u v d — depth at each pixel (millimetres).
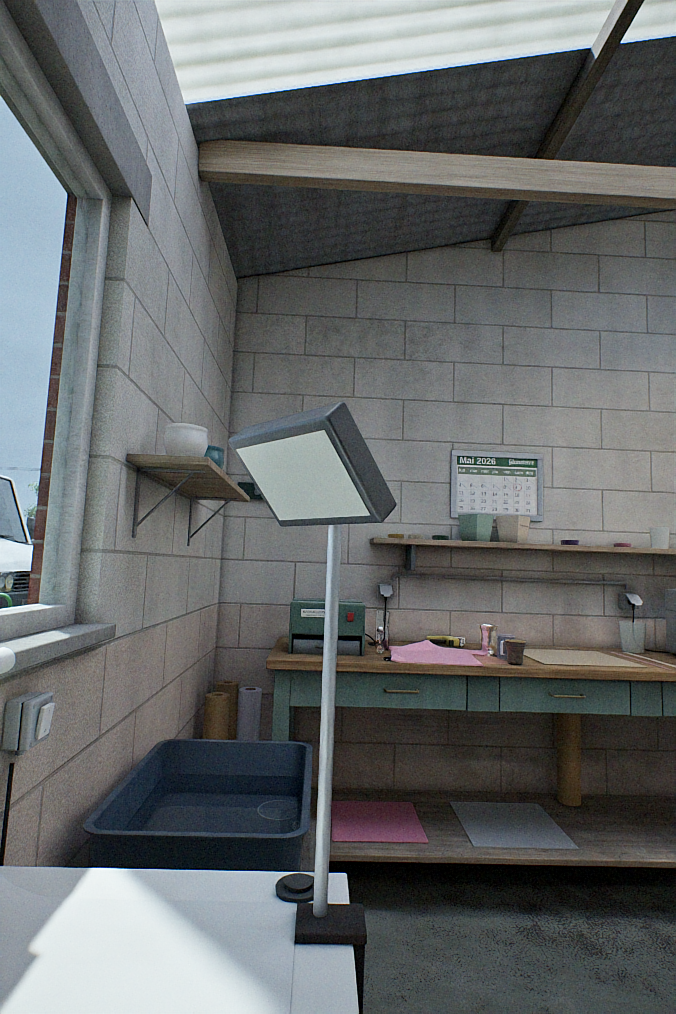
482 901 2129
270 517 2754
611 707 2098
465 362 2878
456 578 2737
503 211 2755
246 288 2879
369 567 2745
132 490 1416
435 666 2056
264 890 768
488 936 1926
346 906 718
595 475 2837
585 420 2867
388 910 2052
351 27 1656
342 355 2858
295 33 1643
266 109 1881
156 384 1579
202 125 1889
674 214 3012
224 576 2715
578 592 2769
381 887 2198
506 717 2690
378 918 2003
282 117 1933
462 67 1854
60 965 611
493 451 2832
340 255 2870
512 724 2687
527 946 1882
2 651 781
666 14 1804
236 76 1733
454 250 2943
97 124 1113
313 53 1716
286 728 2042
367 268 2915
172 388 1743
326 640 733
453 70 1858
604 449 2854
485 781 2654
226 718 2286
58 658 1047
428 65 1831
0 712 861
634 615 2766
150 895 747
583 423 2865
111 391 1273
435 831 2211
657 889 2256
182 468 1433
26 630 1015
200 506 2211
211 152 1957
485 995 1657
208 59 1658
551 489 2821
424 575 2732
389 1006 1602
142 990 580
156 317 1554
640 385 2899
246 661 2675
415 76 1853
